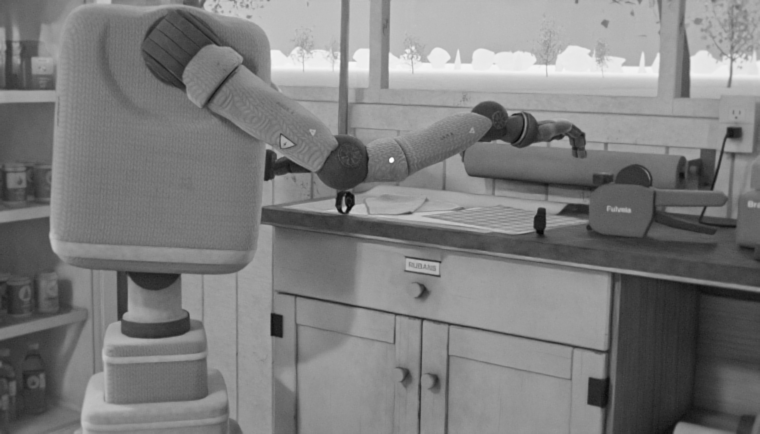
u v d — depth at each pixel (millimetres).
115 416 1779
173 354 1823
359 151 1610
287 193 2776
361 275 2007
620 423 1786
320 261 2063
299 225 2044
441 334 1913
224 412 1840
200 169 1669
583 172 2145
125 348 1804
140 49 1630
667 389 1990
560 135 1874
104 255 1660
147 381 1819
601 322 1722
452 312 1893
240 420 2979
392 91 2598
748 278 1541
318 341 2099
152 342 1820
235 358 2962
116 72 1627
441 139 1682
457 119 1707
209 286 2991
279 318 2140
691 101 2159
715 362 2111
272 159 2005
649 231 1877
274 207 2106
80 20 1609
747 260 1601
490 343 1853
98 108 1618
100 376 1975
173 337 1852
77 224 1641
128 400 1817
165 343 1822
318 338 2098
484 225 1885
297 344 2134
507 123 1734
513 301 1815
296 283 2107
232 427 2051
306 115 1602
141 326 1837
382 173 1641
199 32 1544
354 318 2029
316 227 2019
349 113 2614
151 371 1818
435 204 2157
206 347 1863
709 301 2103
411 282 1939
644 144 2171
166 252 1678
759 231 1690
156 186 1657
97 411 1782
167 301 1856
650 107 2212
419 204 2112
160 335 1843
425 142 1669
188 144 1658
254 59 1674
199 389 1849
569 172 2164
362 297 2011
